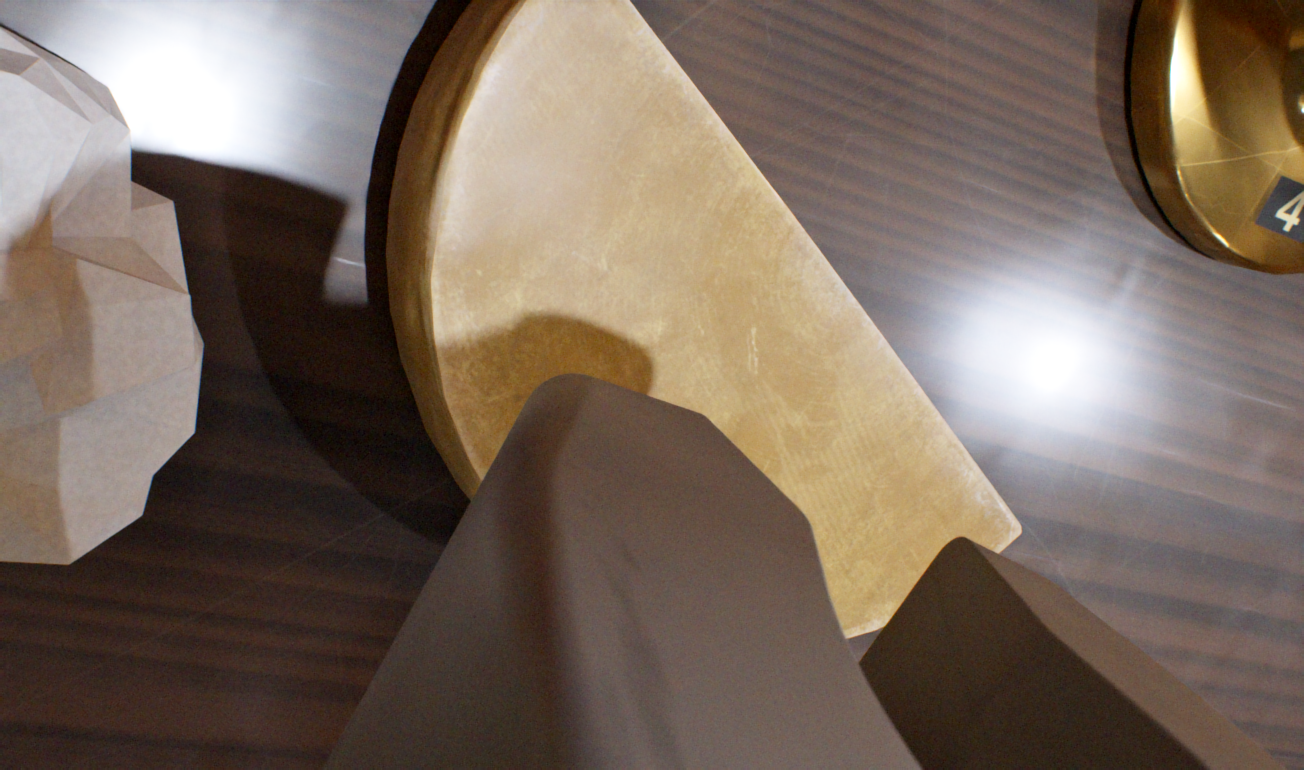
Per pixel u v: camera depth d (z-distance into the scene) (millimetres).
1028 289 288
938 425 247
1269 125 284
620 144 210
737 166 218
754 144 252
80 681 224
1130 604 324
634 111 210
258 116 215
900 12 259
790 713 80
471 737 77
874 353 237
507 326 211
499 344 211
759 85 250
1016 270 285
